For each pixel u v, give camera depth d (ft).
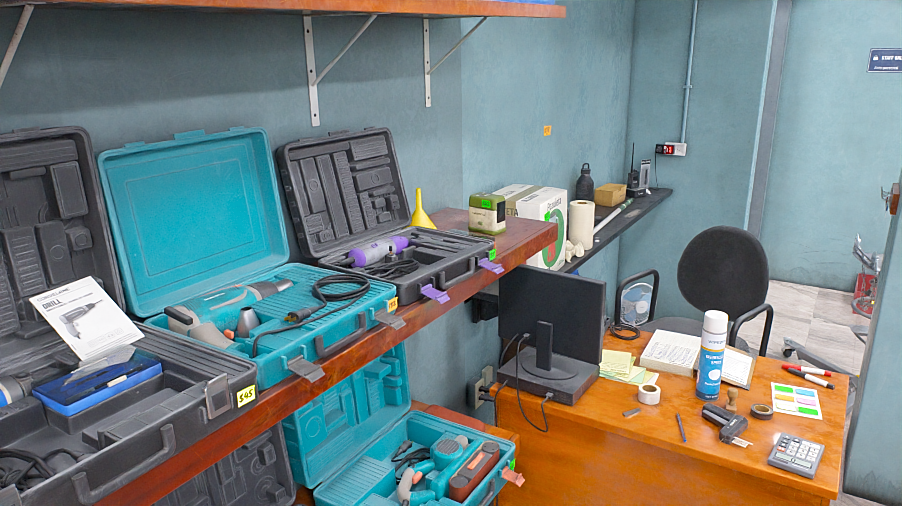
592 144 11.235
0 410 2.961
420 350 7.101
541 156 9.504
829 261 15.372
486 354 8.957
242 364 3.309
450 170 7.059
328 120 5.336
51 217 3.545
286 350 3.514
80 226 3.678
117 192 3.832
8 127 3.350
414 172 6.488
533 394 6.533
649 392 6.305
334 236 5.229
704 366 6.268
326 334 3.785
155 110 4.026
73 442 2.959
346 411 5.809
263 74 4.695
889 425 8.183
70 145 3.478
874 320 8.432
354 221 5.362
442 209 7.022
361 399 5.969
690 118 12.052
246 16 4.493
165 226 4.092
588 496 6.431
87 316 3.528
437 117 6.687
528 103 8.873
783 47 14.331
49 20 3.437
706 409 6.124
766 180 15.296
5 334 3.389
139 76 3.905
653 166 12.658
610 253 13.067
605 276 13.019
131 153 3.901
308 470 5.246
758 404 6.179
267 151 4.620
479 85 7.690
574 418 6.210
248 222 4.636
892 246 7.656
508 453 5.660
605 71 11.228
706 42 11.558
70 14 3.521
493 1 4.734
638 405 6.310
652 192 12.309
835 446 5.643
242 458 4.947
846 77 14.199
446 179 7.018
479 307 8.378
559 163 10.119
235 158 4.528
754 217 15.614
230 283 4.392
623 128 12.549
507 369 6.728
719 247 10.077
